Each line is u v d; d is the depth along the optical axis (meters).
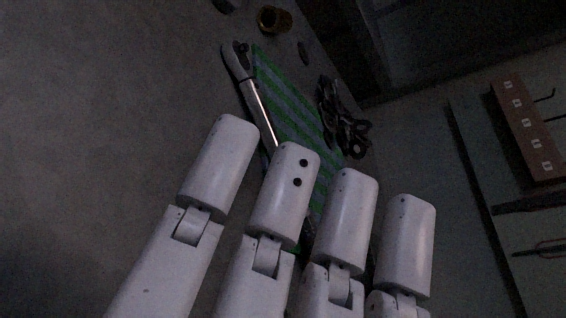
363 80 0.952
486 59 0.777
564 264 0.583
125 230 0.166
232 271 0.083
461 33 0.870
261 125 0.302
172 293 0.073
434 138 0.794
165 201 0.194
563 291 0.570
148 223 0.179
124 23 0.205
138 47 0.210
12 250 0.124
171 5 0.253
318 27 1.119
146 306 0.070
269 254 0.090
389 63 0.935
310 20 1.151
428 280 0.100
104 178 0.164
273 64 0.390
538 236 0.614
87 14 0.183
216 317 0.075
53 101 0.153
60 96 0.156
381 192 0.770
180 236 0.086
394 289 0.099
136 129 0.190
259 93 0.304
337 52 1.038
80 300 0.139
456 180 0.736
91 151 0.162
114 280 0.154
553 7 0.789
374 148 0.854
